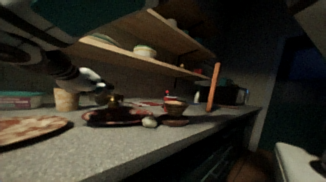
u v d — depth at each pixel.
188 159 0.340
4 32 0.109
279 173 0.178
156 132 0.247
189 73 0.771
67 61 0.186
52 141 0.176
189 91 1.253
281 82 1.338
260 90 1.354
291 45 1.282
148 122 0.256
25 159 0.131
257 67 1.386
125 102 0.730
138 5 0.123
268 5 1.320
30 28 0.111
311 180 0.139
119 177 0.139
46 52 0.155
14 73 0.424
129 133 0.231
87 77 0.251
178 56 1.042
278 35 1.241
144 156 0.161
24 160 0.129
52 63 0.166
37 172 0.114
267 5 1.328
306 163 0.176
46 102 0.498
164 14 0.783
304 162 0.179
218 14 1.387
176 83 1.075
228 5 1.520
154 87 0.900
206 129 0.298
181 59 1.078
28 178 0.106
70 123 0.263
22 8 0.098
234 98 1.032
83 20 0.121
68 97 0.364
